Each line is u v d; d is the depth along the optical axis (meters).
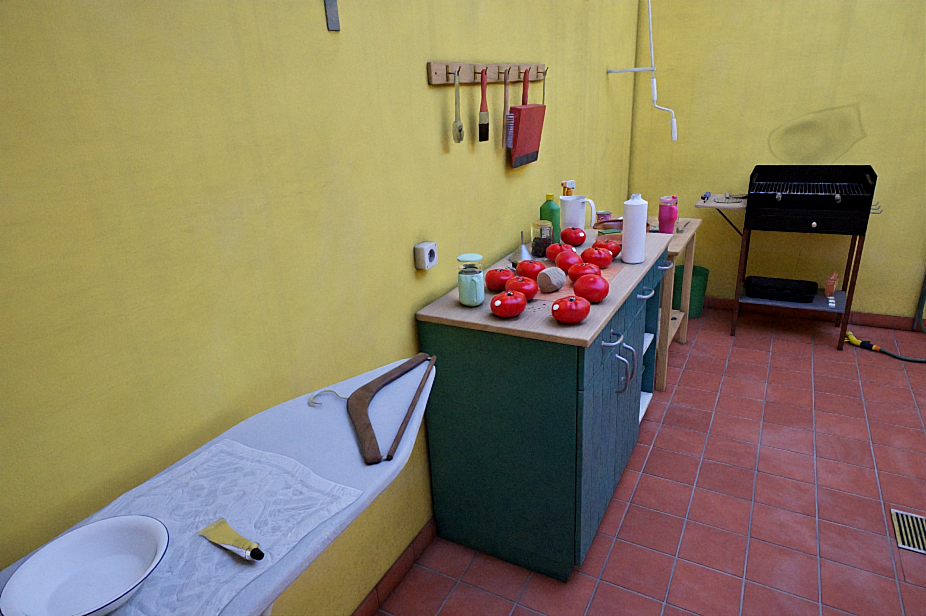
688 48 3.543
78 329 0.927
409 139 1.646
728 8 3.386
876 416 2.663
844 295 3.439
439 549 2.017
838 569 1.869
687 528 2.056
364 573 1.724
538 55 2.365
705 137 3.657
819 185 3.407
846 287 3.491
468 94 1.907
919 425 2.584
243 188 1.167
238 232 1.169
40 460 0.905
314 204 1.346
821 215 3.108
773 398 2.843
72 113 0.883
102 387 0.972
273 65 1.196
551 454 1.710
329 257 1.414
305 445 1.084
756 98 3.464
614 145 3.539
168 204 1.032
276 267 1.268
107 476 0.999
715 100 3.566
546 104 2.506
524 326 1.615
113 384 0.987
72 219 0.900
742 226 3.727
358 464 1.020
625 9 3.363
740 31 3.395
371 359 1.618
